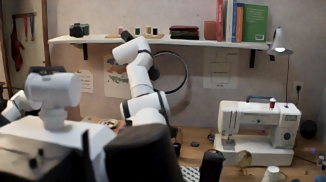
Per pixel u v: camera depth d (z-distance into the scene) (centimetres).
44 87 45.4
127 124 66.0
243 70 137.6
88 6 139.5
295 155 116.2
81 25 131.7
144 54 79.9
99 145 44.4
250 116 106.9
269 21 125.7
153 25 137.6
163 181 40.9
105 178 41.9
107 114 161.7
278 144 108.1
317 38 123.0
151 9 134.7
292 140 106.2
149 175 40.5
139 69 78.7
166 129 42.3
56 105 49.7
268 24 126.4
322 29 120.6
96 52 148.5
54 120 46.3
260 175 103.8
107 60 149.0
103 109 160.9
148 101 68.1
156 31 123.7
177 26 124.9
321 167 101.4
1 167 29.3
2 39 154.0
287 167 107.2
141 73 78.0
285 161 107.0
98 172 41.2
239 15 112.0
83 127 49.7
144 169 40.3
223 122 109.2
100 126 51.1
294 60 130.1
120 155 43.3
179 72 144.3
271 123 106.3
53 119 46.1
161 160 40.5
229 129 109.9
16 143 37.8
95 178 39.7
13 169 29.3
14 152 34.7
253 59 133.1
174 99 150.4
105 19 140.7
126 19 138.8
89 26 135.1
